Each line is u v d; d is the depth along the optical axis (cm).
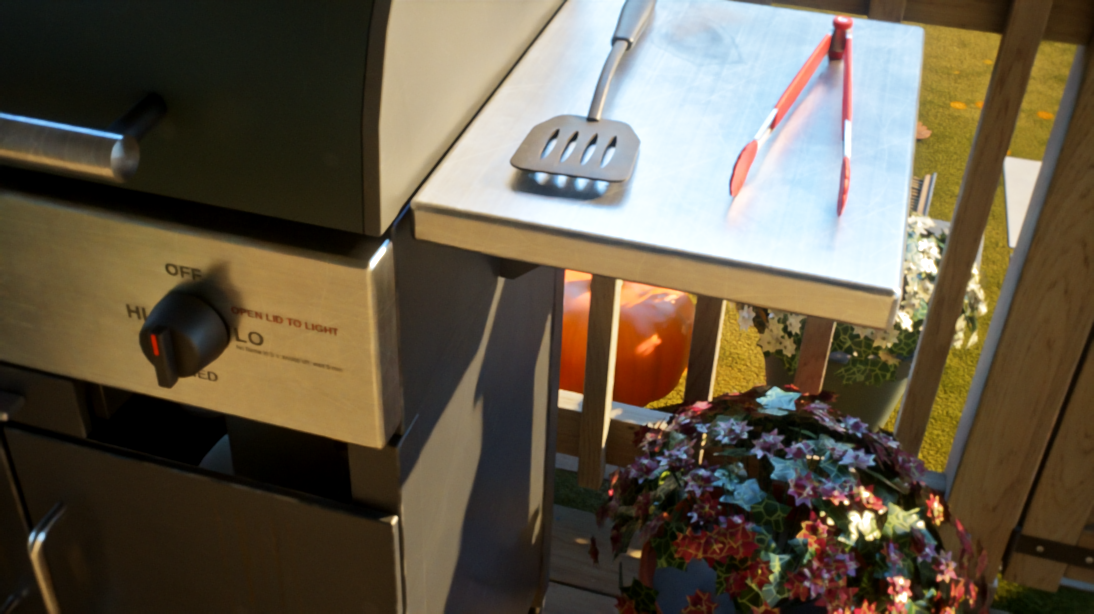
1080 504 147.7
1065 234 127.7
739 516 118.9
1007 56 118.2
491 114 82.1
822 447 128.4
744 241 69.7
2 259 78.9
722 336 210.6
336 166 68.9
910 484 139.6
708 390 152.4
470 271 90.1
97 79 70.8
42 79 72.0
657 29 95.5
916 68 91.0
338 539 87.0
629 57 90.8
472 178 74.8
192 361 74.6
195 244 73.1
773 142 80.1
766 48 93.1
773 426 145.6
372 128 67.0
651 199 73.3
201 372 79.4
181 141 71.2
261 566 91.6
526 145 76.8
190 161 71.8
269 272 72.6
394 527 84.8
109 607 101.1
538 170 73.7
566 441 169.4
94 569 98.5
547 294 119.0
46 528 92.6
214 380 79.4
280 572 91.3
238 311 75.1
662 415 165.4
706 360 149.8
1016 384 139.8
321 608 92.4
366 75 66.3
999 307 141.5
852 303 67.1
